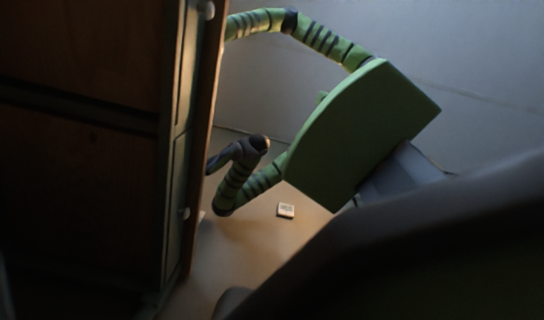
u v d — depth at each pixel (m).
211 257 0.936
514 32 1.762
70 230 0.655
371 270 0.103
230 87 2.047
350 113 0.833
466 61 1.853
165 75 0.460
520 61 1.829
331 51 1.004
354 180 0.926
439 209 0.099
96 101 0.543
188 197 0.711
